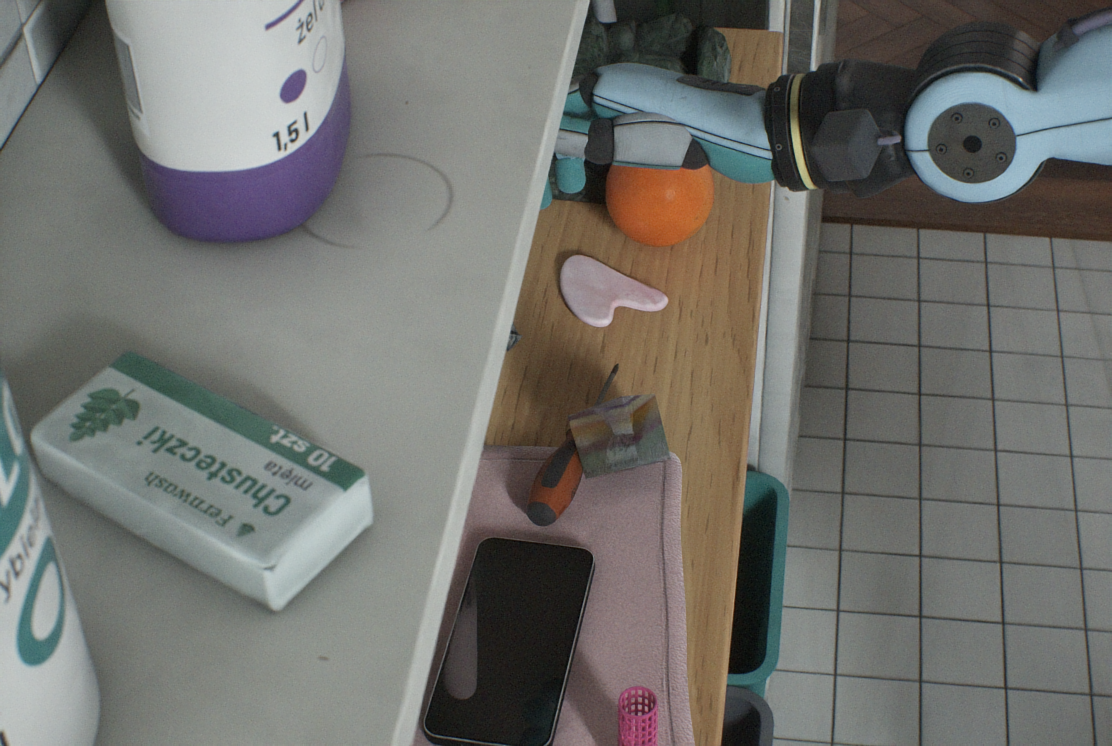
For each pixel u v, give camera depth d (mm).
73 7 809
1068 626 2282
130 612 558
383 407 622
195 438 578
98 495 575
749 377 1224
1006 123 864
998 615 2299
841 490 2469
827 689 2223
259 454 572
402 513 586
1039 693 2207
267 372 637
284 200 678
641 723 945
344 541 571
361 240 690
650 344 1250
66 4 800
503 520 1133
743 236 1334
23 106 764
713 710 1023
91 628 554
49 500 594
